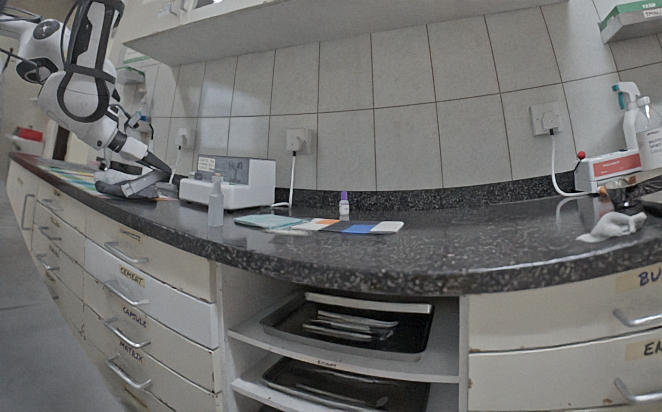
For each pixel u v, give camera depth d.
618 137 0.628
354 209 0.797
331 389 0.294
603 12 0.780
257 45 1.114
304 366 0.355
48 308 0.143
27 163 0.692
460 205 0.710
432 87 0.888
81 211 0.512
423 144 0.825
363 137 0.893
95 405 0.076
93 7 0.384
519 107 0.773
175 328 0.326
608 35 0.709
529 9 0.878
